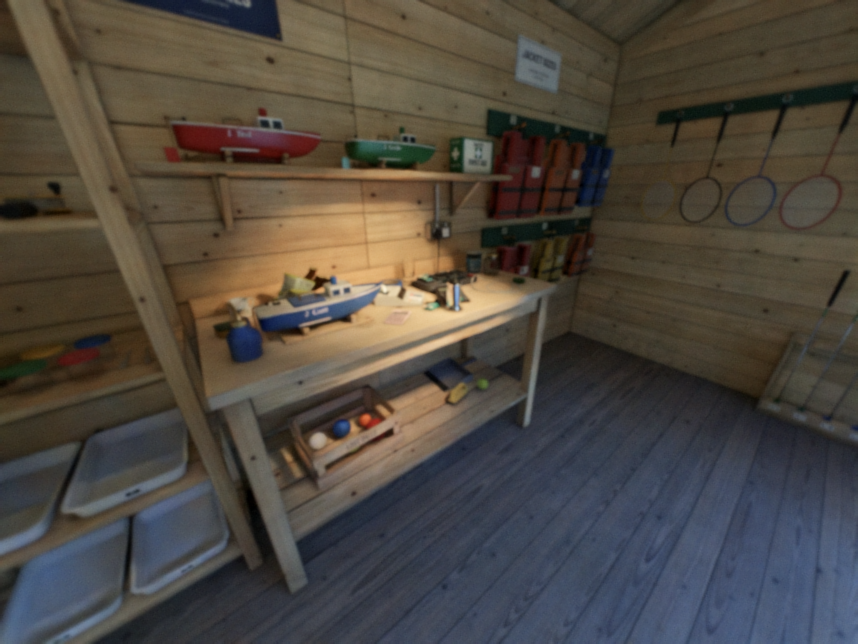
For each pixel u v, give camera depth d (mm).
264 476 872
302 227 1254
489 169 1567
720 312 2146
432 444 1394
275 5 990
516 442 1745
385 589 1100
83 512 802
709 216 2025
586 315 2934
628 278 2560
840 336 1751
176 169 784
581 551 1214
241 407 772
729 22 1774
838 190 1628
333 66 1145
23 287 849
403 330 1018
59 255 872
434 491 1461
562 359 2601
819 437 1767
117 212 650
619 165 2405
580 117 2159
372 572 1149
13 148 769
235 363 825
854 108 1526
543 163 1955
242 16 951
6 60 724
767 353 2009
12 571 1000
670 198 2204
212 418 1177
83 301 931
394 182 1442
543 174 1976
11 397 688
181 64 904
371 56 1214
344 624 1010
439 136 1514
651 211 2314
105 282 948
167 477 899
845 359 1756
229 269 1142
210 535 1146
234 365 815
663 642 965
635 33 2124
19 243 821
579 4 1763
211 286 1123
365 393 1545
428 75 1382
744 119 1827
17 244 820
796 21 1594
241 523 1062
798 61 1622
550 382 2290
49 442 980
